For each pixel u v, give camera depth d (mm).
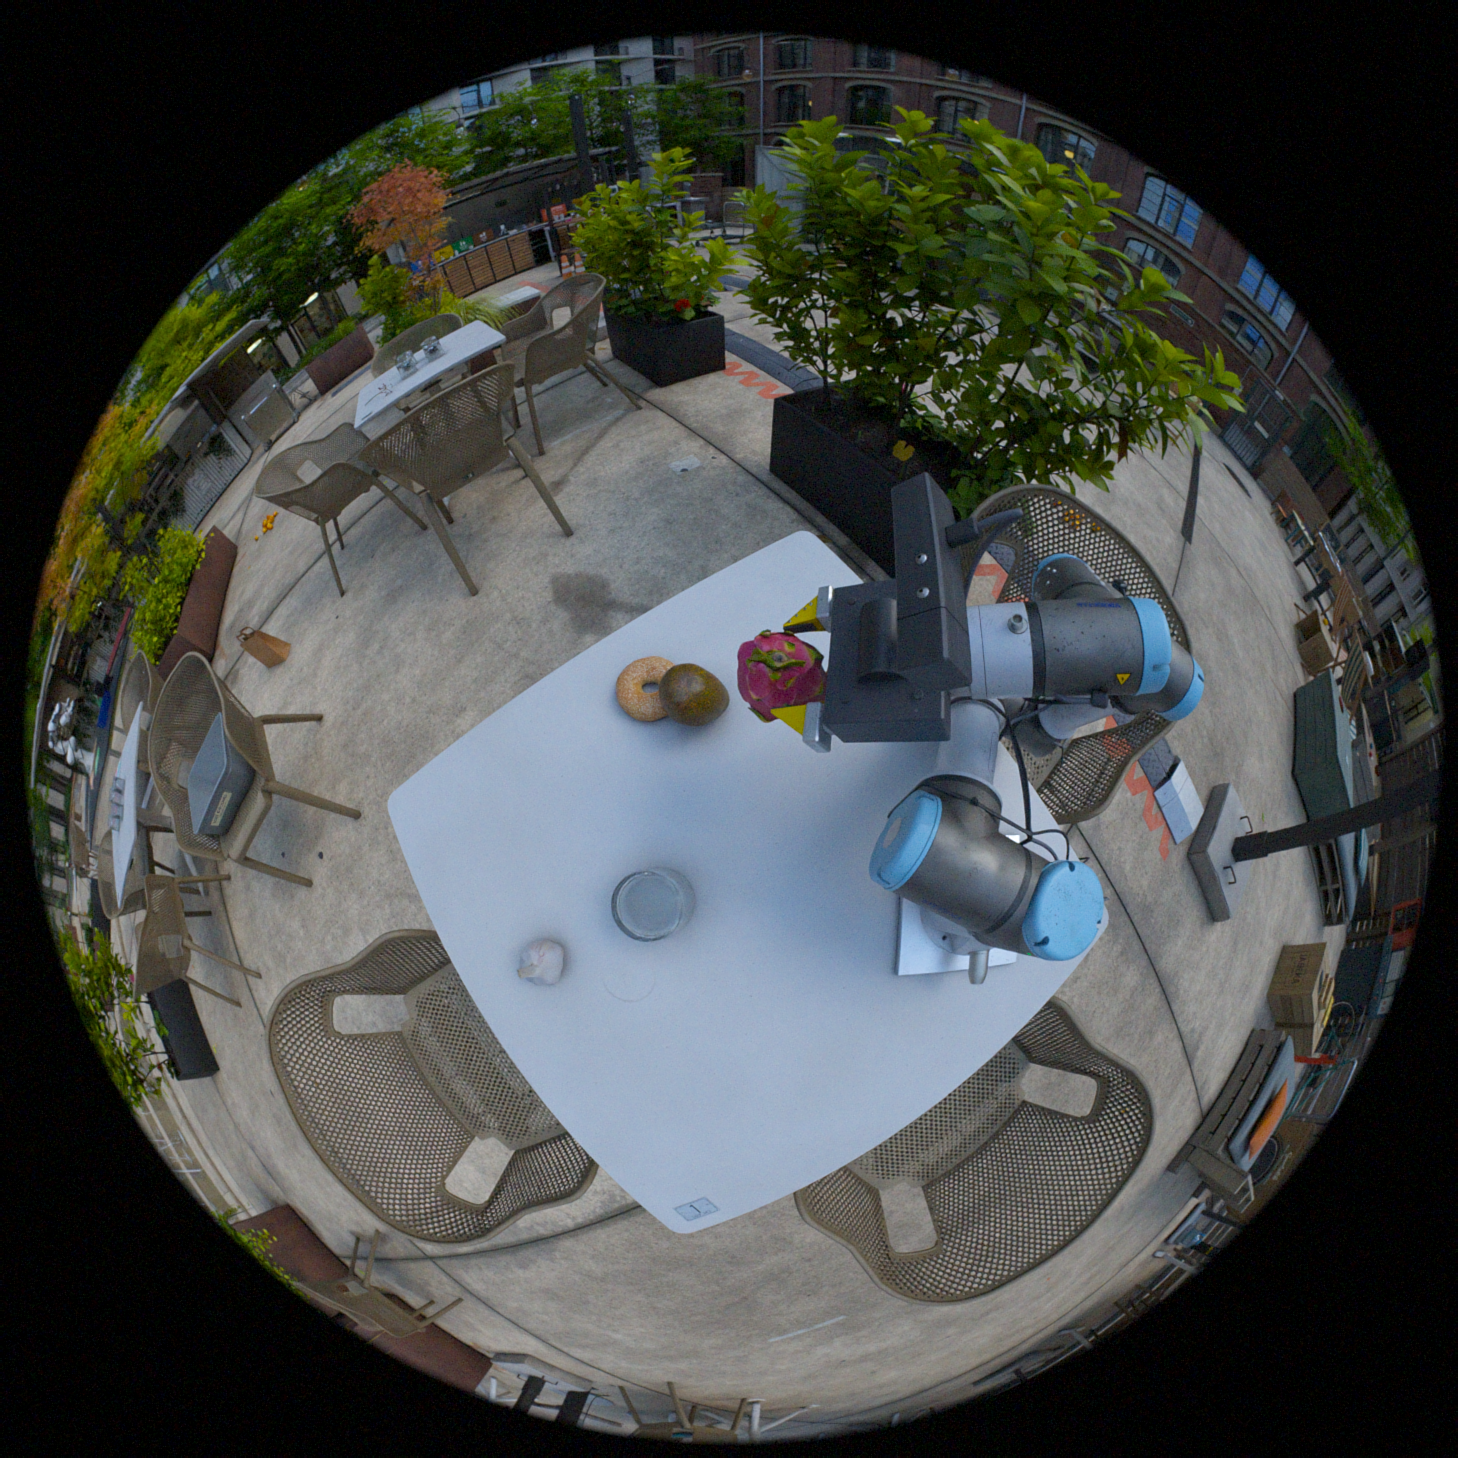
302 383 4018
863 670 266
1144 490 1856
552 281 3312
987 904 296
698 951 472
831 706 284
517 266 3758
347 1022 991
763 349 2044
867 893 489
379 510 1764
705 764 539
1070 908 275
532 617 1470
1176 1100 749
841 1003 449
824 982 458
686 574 1509
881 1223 444
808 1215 403
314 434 2450
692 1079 421
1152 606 172
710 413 1845
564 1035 436
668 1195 358
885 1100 404
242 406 2116
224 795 714
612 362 2111
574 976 461
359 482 1210
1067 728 388
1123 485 1837
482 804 525
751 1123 400
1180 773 1177
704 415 1839
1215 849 1021
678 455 1730
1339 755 721
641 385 1974
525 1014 442
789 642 313
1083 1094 886
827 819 517
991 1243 657
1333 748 787
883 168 2565
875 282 706
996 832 324
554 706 565
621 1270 700
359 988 574
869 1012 444
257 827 823
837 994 453
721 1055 431
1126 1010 978
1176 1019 916
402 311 1363
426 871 496
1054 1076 935
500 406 1009
